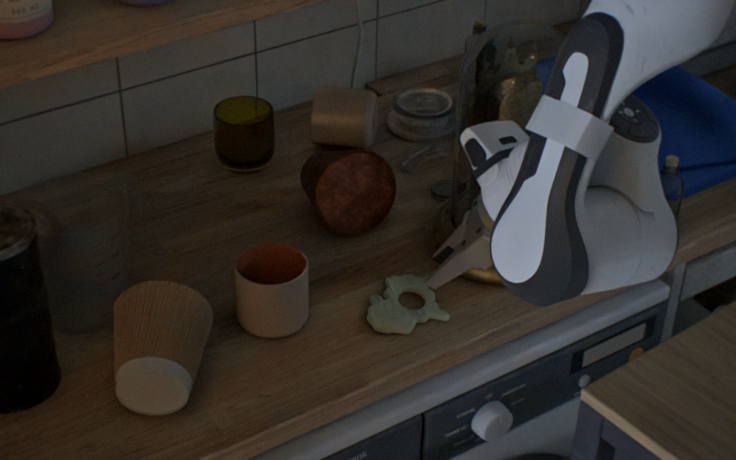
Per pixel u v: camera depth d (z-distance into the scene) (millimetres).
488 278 1495
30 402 1315
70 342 1405
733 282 2608
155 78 1684
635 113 1159
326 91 1712
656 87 1826
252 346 1405
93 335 1415
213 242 1562
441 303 1473
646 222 1143
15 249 1210
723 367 1423
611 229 1117
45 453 1267
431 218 1578
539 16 2041
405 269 1525
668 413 1361
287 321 1398
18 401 1307
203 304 1346
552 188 1084
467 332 1432
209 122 1772
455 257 1328
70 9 1316
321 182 1529
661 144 1734
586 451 1424
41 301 1274
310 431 1369
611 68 1056
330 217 1549
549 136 1078
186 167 1699
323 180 1529
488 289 1496
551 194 1084
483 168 1255
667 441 1326
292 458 1337
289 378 1364
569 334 1514
